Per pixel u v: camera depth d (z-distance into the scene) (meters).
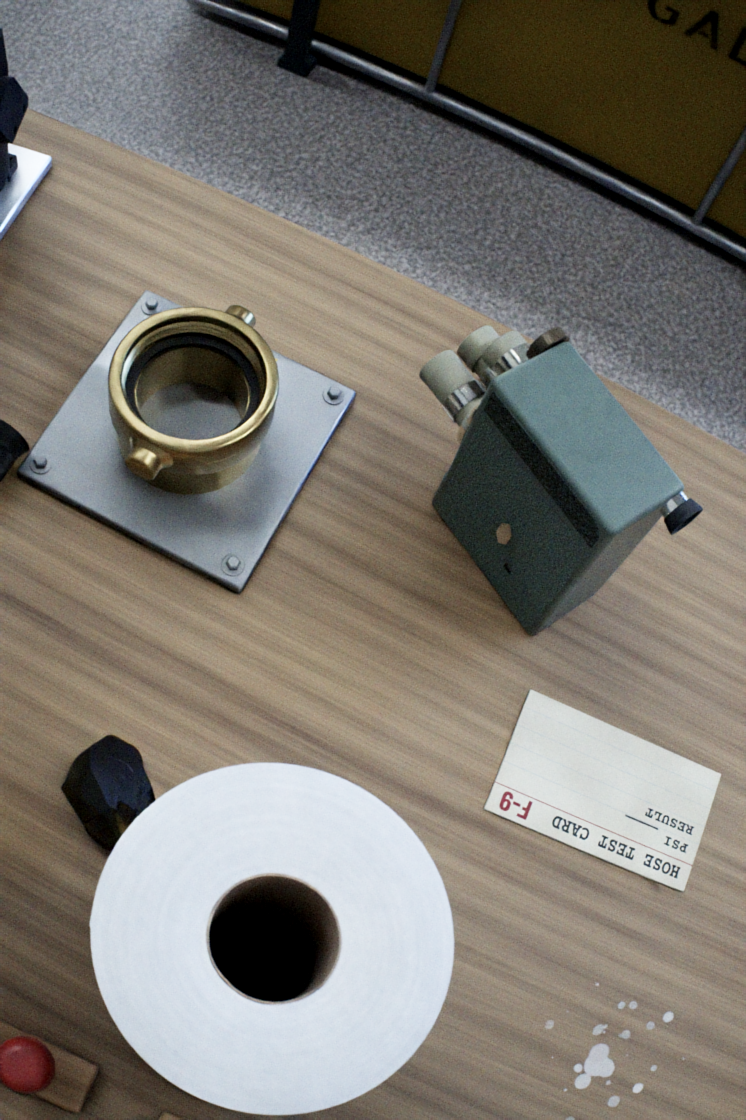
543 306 1.947
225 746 0.660
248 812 0.417
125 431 0.661
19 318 0.743
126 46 2.041
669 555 0.754
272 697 0.675
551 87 1.939
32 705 0.649
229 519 0.704
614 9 1.739
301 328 0.774
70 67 2.000
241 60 2.067
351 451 0.744
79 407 0.716
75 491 0.694
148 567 0.693
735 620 0.744
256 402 0.689
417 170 2.021
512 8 1.827
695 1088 0.622
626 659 0.721
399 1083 0.601
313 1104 0.380
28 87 1.967
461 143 2.066
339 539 0.720
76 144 0.807
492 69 1.962
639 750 0.697
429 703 0.689
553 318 1.941
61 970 0.595
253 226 0.800
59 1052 0.561
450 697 0.693
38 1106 0.563
